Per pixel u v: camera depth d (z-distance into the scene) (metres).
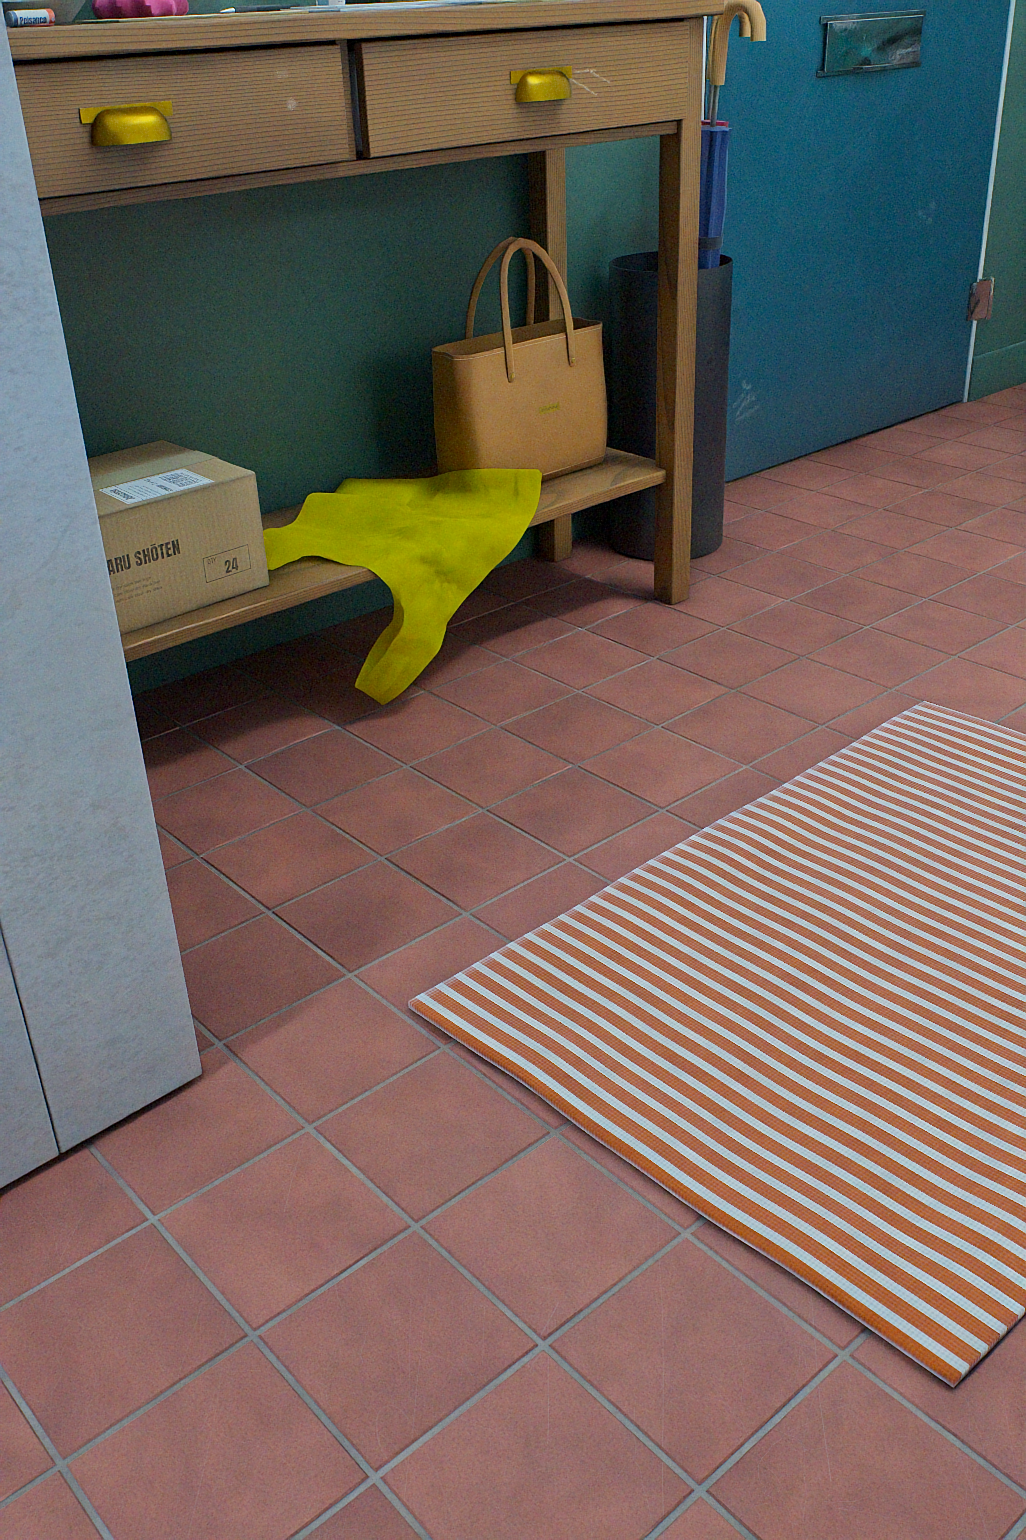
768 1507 0.908
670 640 2.114
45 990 1.132
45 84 1.327
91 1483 0.941
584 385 2.088
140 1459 0.955
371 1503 0.921
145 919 1.178
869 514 2.580
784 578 2.315
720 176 2.123
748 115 2.441
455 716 1.919
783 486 2.735
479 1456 0.947
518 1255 1.097
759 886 1.520
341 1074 1.289
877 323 2.892
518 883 1.555
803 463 2.860
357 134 1.591
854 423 2.959
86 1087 1.195
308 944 1.473
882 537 2.465
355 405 2.108
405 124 1.599
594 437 2.134
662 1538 0.892
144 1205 1.161
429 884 1.559
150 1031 1.223
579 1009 1.348
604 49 1.750
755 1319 1.036
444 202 2.088
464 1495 0.923
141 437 1.895
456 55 1.613
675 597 2.230
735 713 1.894
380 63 1.552
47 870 1.096
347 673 2.055
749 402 2.709
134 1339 1.042
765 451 2.793
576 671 2.030
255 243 1.908
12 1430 0.979
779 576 2.324
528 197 2.188
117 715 1.093
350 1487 0.931
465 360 1.945
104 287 1.790
